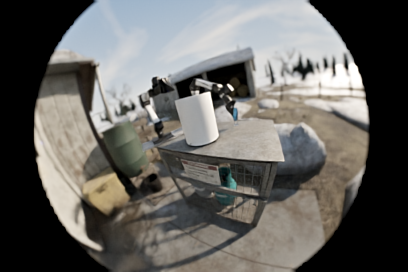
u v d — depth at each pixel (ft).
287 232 1.722
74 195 2.459
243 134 2.189
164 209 3.765
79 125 3.319
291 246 1.289
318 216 1.561
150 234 2.608
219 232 2.521
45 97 1.600
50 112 1.919
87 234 1.441
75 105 3.058
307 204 2.151
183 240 2.404
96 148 4.132
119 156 3.908
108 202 3.336
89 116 3.785
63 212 1.133
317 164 3.222
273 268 0.977
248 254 1.598
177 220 3.206
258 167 4.394
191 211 3.546
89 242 1.231
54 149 2.099
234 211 3.033
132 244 2.108
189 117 1.948
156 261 1.650
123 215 3.365
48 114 1.835
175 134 3.240
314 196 2.232
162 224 3.052
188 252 1.986
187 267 1.518
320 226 1.263
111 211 3.336
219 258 1.694
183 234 2.624
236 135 2.230
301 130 3.606
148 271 1.289
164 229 2.840
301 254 0.940
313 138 3.161
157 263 1.589
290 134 4.108
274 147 1.463
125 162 4.078
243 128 2.487
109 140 3.630
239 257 1.590
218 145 2.020
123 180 5.375
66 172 2.493
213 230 2.634
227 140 2.121
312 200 2.157
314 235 1.166
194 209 3.619
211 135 2.141
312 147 3.111
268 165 1.373
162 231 2.756
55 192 1.295
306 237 1.266
